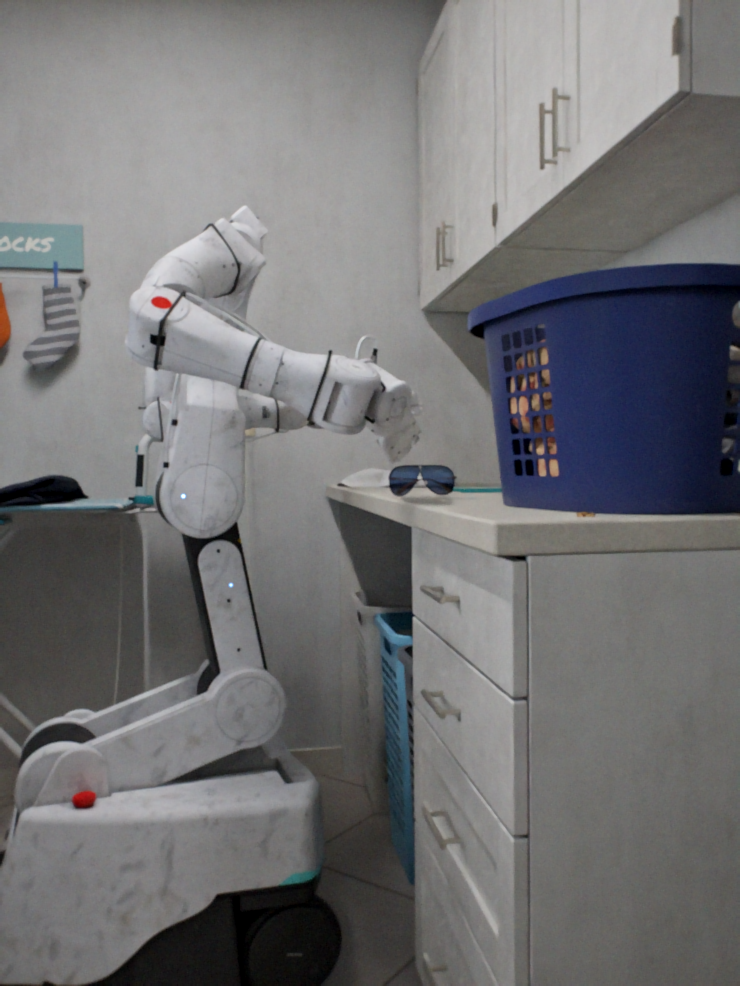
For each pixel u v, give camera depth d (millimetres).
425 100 2481
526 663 894
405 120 2568
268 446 2532
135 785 1523
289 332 2532
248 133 2494
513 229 1698
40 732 1597
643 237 1751
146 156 2449
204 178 2477
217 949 1406
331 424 1232
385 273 2573
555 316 1004
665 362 935
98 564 2464
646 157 1290
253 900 1430
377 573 2574
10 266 2386
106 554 2467
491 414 2641
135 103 2439
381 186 2562
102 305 2443
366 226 2559
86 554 2458
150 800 1463
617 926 918
